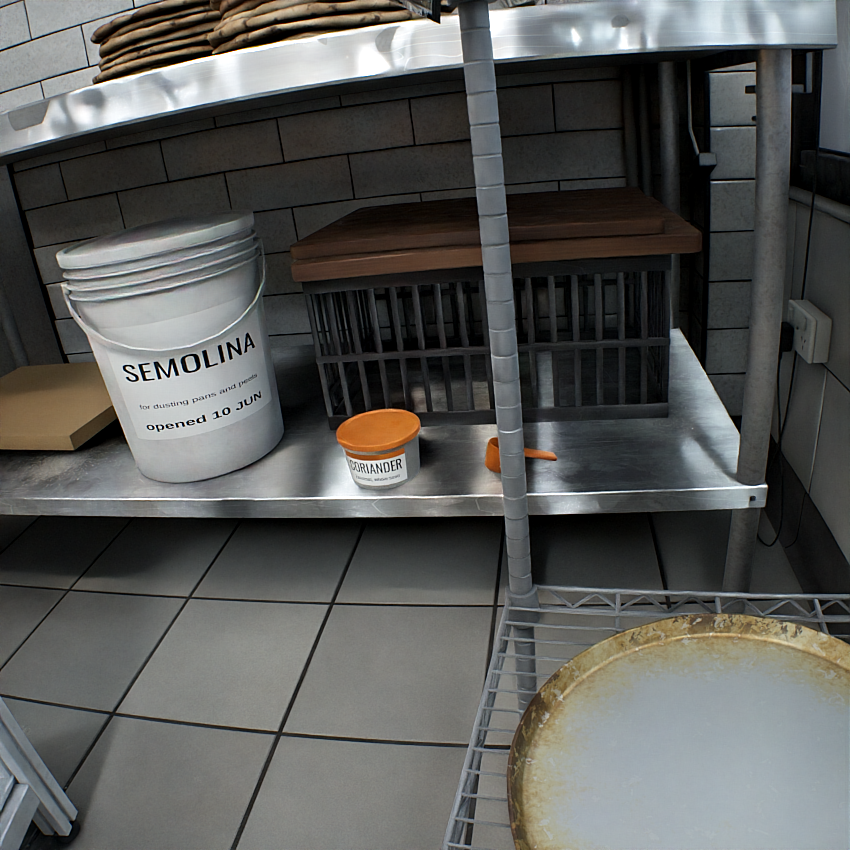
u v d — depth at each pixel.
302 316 1.614
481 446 1.029
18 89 1.438
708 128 1.175
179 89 0.687
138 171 1.501
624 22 0.605
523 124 1.351
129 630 1.183
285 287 1.587
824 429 1.040
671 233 0.902
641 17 0.598
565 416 1.069
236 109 1.286
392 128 1.390
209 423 0.988
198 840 0.783
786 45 0.584
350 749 0.908
